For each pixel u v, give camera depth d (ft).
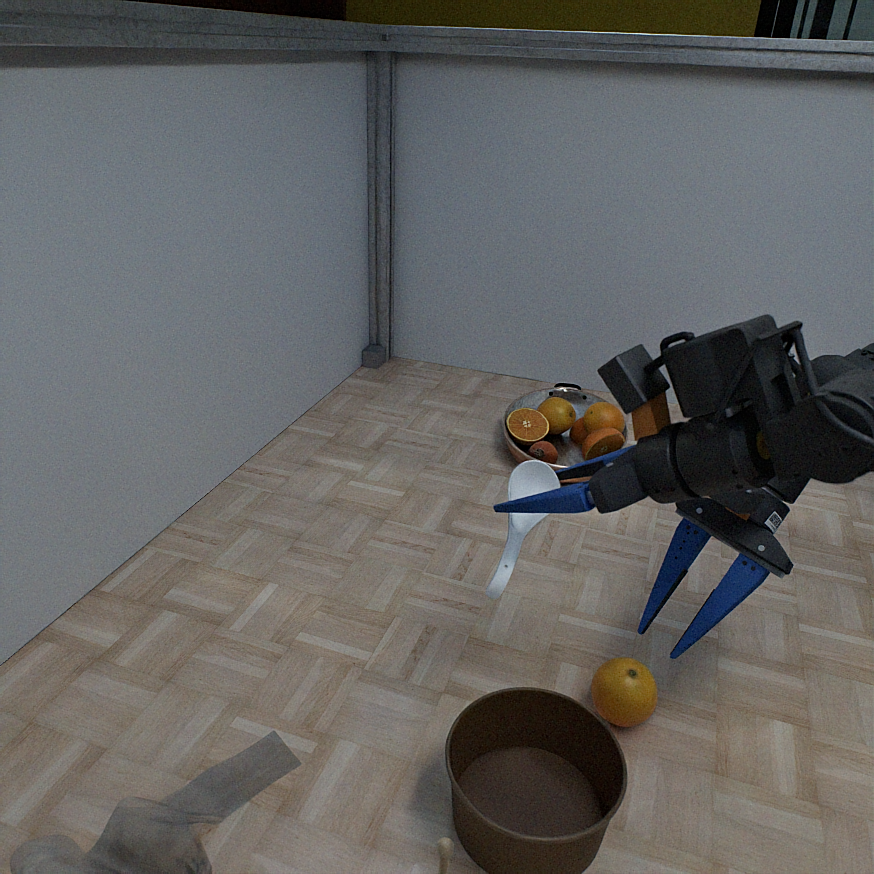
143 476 3.092
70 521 2.746
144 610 2.832
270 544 3.230
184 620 2.792
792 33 30.492
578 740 2.215
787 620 2.916
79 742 2.297
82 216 2.529
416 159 4.554
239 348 3.591
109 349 2.768
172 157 2.894
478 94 4.270
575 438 4.158
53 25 2.165
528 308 4.731
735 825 2.130
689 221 4.190
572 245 4.466
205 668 2.585
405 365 5.078
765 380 1.627
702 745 2.373
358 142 4.369
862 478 3.931
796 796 2.221
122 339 2.823
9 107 2.194
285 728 2.372
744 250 4.160
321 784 2.199
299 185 3.831
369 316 4.992
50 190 2.386
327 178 4.098
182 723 2.375
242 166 3.336
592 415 3.947
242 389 3.685
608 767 2.101
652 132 4.056
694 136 3.996
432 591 2.992
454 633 2.783
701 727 2.436
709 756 2.337
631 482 1.876
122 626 2.752
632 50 3.830
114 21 2.373
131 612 2.820
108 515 2.935
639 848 2.058
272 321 3.833
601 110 4.092
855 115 3.718
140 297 2.873
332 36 3.664
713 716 2.479
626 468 1.875
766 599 3.024
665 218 4.225
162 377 3.088
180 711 2.417
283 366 4.030
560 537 3.356
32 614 2.656
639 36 3.767
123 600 2.878
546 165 4.315
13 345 2.364
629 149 4.131
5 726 2.340
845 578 3.166
